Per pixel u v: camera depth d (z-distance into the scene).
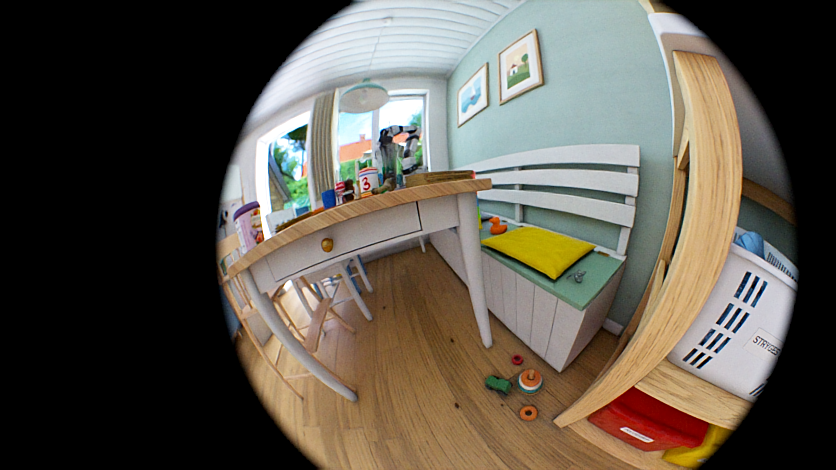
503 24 0.455
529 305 0.593
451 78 1.261
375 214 0.304
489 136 1.088
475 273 0.528
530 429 0.344
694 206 0.066
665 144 0.327
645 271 0.536
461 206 0.428
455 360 0.638
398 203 0.286
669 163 0.345
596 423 0.253
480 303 0.585
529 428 0.349
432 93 1.346
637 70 0.239
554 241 0.630
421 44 0.575
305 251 0.193
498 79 0.766
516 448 0.274
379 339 0.676
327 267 0.556
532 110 0.721
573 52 0.368
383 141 0.327
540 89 0.619
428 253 1.753
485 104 0.964
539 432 0.329
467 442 0.290
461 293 1.115
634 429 0.143
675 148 0.235
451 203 0.422
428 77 1.193
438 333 0.784
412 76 1.064
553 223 0.888
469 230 0.466
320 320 0.378
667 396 0.082
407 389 0.456
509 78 0.710
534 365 0.614
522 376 0.505
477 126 1.167
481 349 0.704
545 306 0.519
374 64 0.562
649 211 0.471
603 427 0.231
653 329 0.109
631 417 0.148
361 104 0.532
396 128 0.389
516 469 0.191
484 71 0.833
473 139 1.272
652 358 0.108
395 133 0.401
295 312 0.585
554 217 0.870
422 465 0.155
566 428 0.327
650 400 0.164
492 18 0.410
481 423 0.370
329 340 0.539
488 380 0.521
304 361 0.162
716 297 0.072
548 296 0.494
